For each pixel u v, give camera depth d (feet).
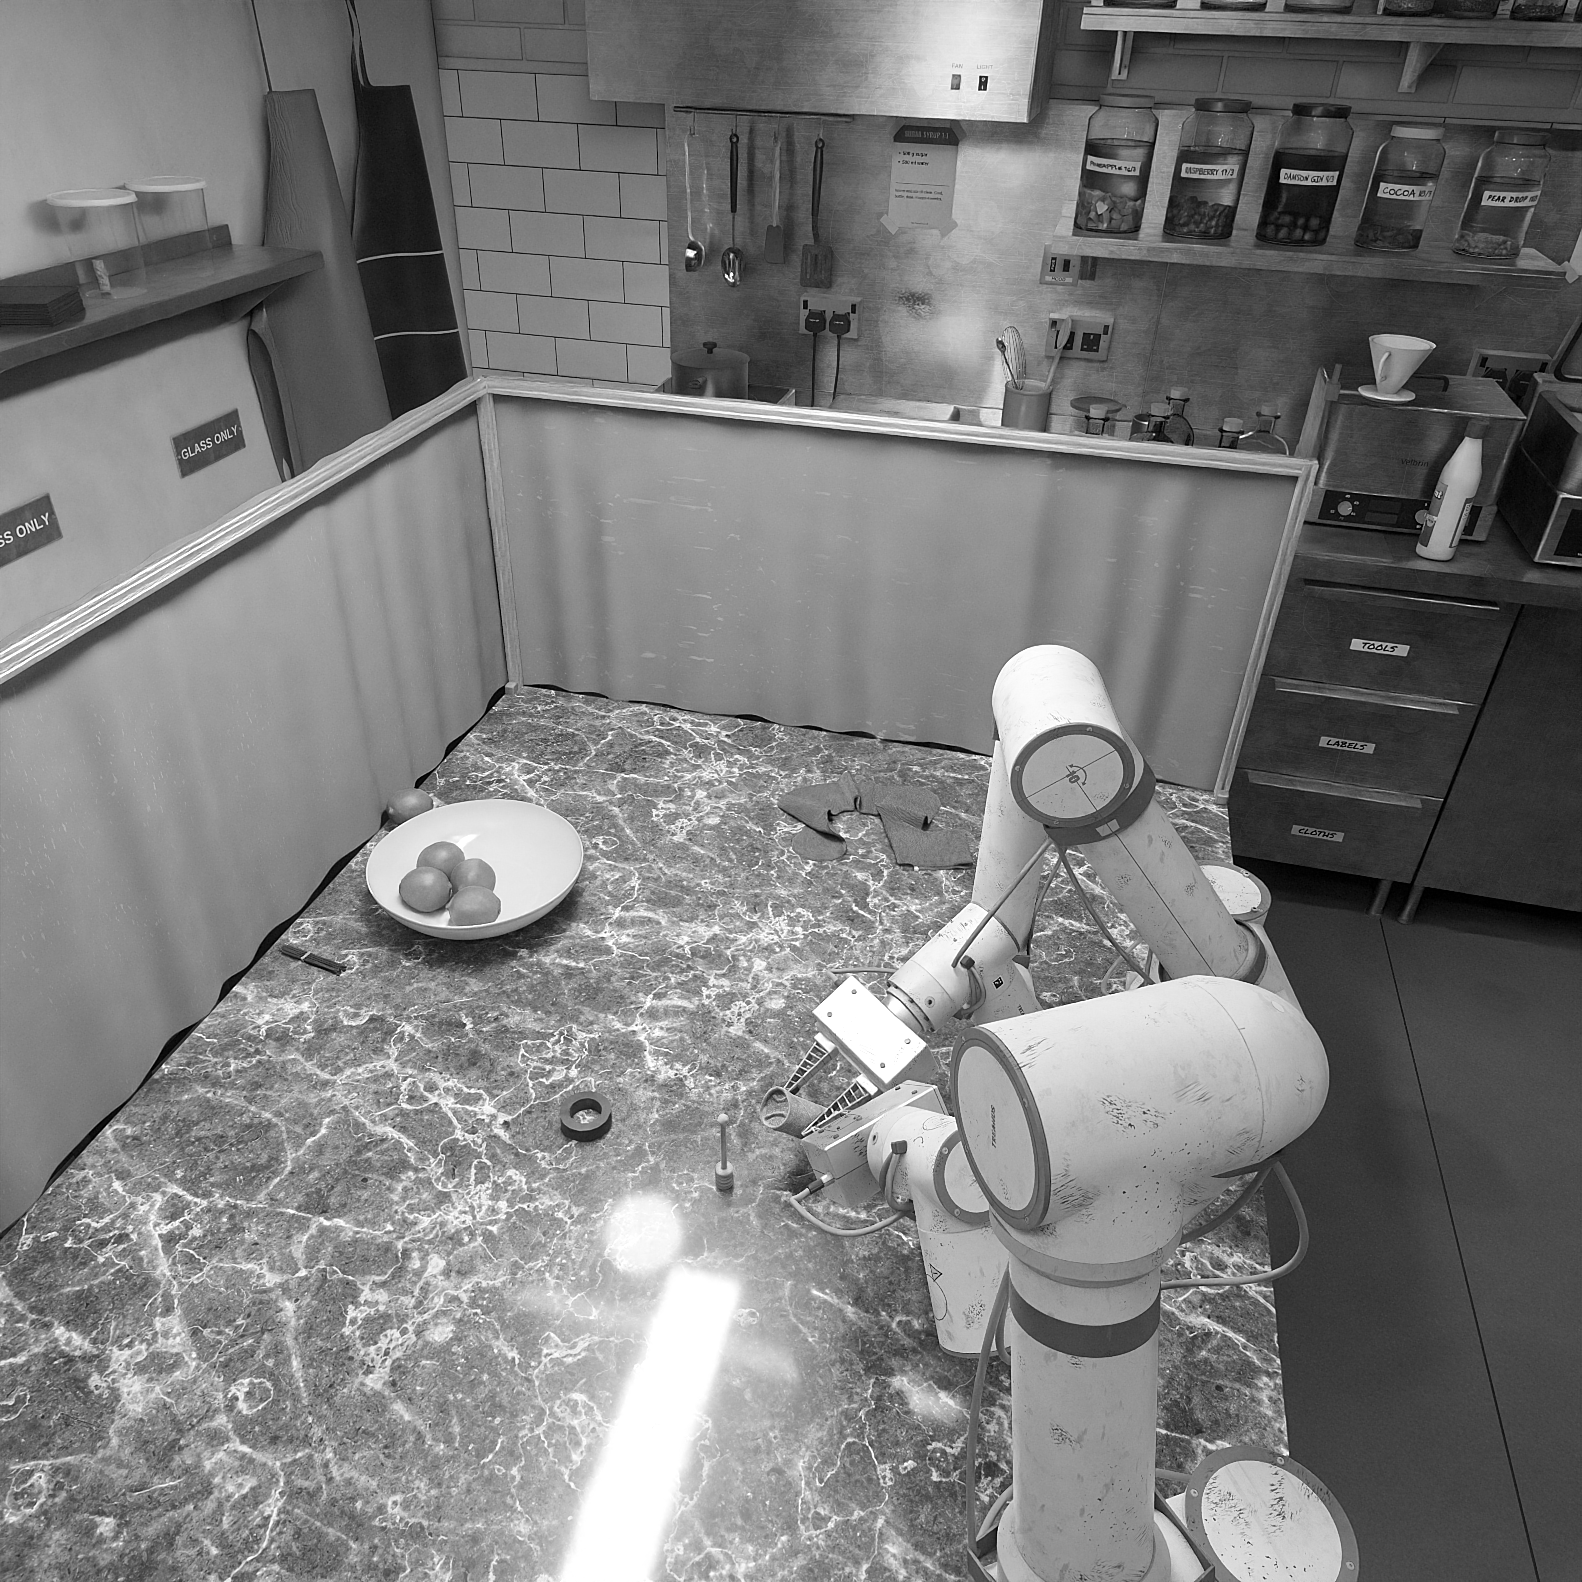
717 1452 3.626
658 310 10.098
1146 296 9.092
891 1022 4.378
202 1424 3.656
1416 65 7.831
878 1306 4.041
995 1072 2.257
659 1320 3.978
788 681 7.032
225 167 7.456
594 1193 4.387
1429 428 7.817
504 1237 4.225
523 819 6.023
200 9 7.056
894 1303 4.052
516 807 6.026
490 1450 3.614
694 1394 3.773
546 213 9.908
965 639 6.661
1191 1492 2.852
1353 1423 6.099
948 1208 3.243
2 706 3.846
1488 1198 7.271
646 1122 4.666
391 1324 3.942
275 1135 4.568
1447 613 7.844
